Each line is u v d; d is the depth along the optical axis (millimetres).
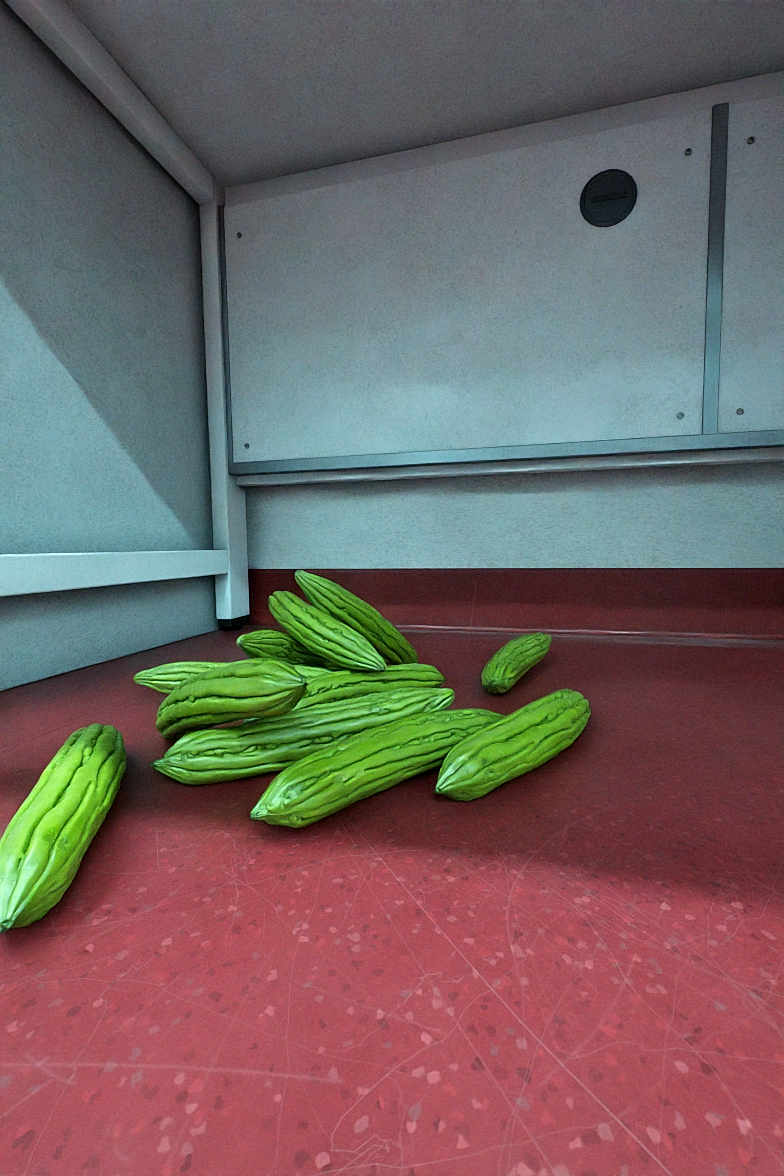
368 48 590
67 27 536
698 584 738
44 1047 144
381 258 743
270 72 618
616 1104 128
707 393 651
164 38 575
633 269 663
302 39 578
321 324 773
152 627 716
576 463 716
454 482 817
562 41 585
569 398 695
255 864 226
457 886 210
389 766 278
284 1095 131
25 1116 127
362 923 190
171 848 239
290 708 266
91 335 612
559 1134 121
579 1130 122
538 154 680
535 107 673
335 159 758
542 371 701
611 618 771
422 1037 146
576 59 607
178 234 765
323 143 728
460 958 173
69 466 584
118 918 194
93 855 234
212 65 608
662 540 748
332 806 252
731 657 614
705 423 654
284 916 194
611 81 636
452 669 574
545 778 305
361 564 867
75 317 590
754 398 641
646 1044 143
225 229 800
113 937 185
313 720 321
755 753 337
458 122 695
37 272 544
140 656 666
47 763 336
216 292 801
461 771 268
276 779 252
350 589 872
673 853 230
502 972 167
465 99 659
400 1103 129
